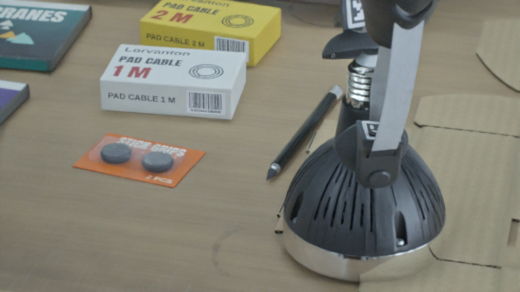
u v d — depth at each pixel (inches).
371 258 30.36
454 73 40.33
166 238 32.43
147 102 37.83
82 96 38.92
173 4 42.32
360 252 30.32
